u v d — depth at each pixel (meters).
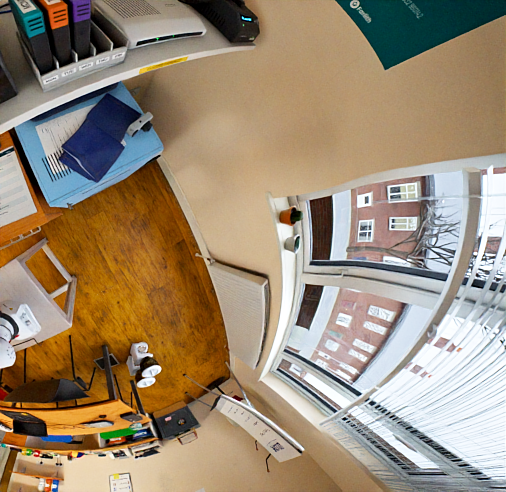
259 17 0.249
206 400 0.697
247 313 0.739
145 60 0.270
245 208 0.760
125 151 0.699
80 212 1.446
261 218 0.658
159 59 0.271
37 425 0.367
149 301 1.311
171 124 1.116
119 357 1.204
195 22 0.260
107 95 0.738
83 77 0.262
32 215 0.717
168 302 1.304
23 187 0.732
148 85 1.129
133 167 0.811
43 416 0.465
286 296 0.457
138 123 0.653
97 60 0.239
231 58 0.490
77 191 0.677
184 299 1.304
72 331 1.266
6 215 0.713
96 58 0.234
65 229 1.423
